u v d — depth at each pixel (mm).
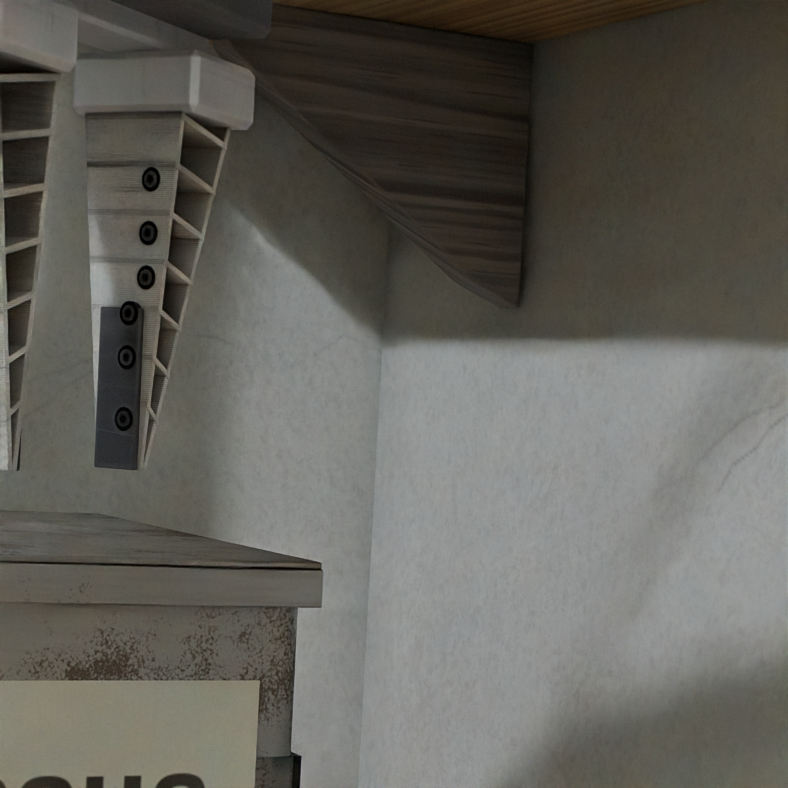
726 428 926
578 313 1028
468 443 1121
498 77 1047
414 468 1173
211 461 1166
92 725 708
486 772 1104
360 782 1229
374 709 1214
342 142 1012
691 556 948
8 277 412
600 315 1012
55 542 752
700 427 942
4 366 405
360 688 1225
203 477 1165
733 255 921
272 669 734
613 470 1002
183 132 460
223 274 1157
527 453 1069
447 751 1140
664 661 966
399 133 1026
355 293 1195
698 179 944
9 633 693
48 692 700
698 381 943
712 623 934
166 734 720
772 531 898
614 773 1001
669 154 963
